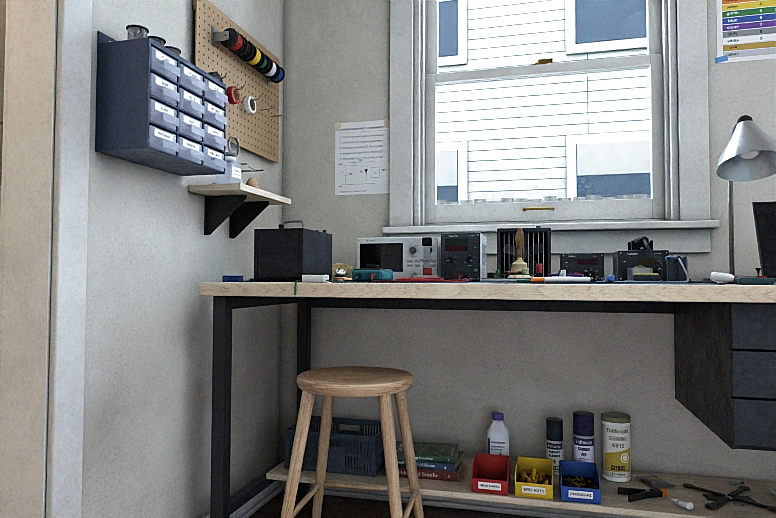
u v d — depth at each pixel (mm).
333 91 2286
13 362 1242
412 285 1462
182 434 1677
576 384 2014
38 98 1249
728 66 1926
